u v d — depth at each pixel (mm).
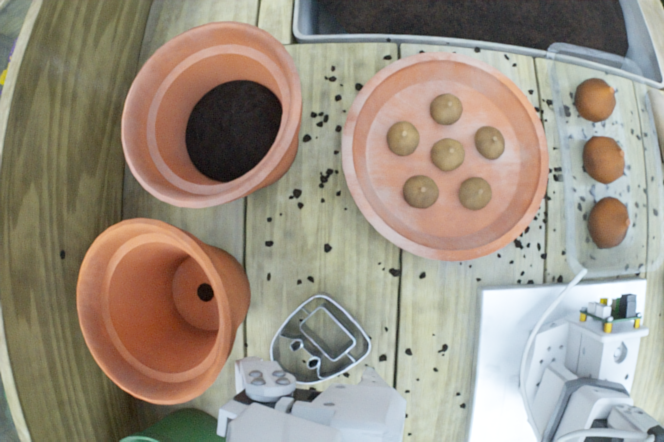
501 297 274
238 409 112
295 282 303
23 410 171
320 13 412
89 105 255
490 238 267
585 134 280
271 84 242
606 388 176
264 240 304
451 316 293
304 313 303
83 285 212
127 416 305
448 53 262
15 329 180
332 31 412
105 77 269
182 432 260
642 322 277
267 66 218
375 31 325
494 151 268
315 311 302
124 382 210
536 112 284
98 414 260
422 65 267
